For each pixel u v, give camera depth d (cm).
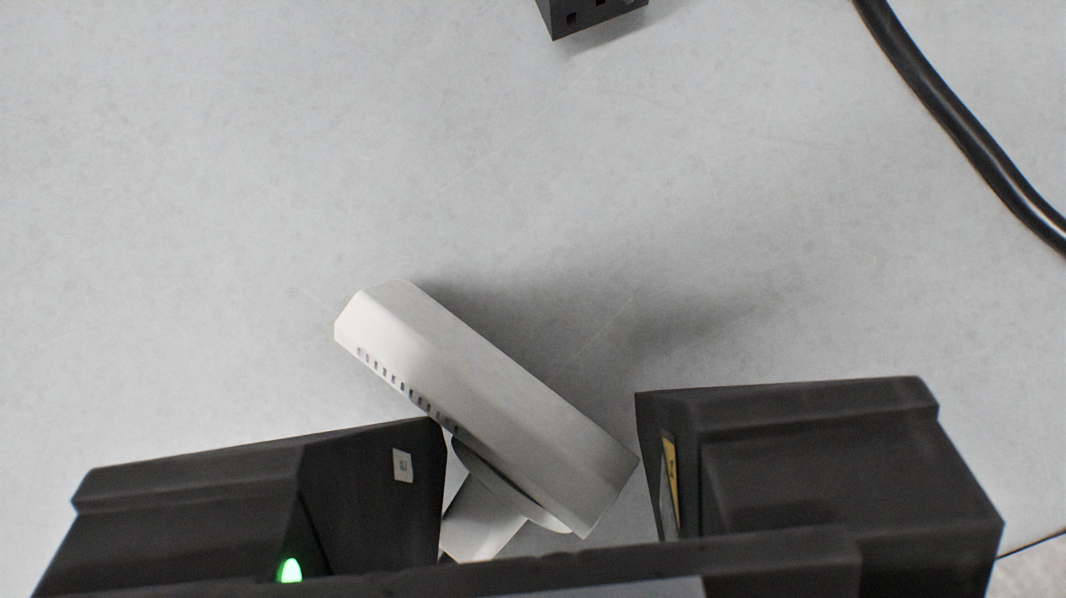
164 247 21.7
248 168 22.0
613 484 15.8
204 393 20.8
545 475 15.8
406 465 14.1
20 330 21.5
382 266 21.2
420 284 21.0
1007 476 19.0
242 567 8.1
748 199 20.9
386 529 12.4
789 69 21.5
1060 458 19.0
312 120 22.2
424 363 16.4
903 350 19.8
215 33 23.0
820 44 21.6
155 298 21.4
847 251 20.4
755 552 7.1
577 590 7.0
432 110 22.0
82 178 22.3
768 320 20.2
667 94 21.6
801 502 7.9
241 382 20.8
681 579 6.9
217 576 8.1
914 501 7.8
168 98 22.6
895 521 7.6
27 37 23.4
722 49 21.8
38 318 21.5
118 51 23.1
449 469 19.9
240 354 20.9
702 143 21.3
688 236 20.8
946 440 8.3
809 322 20.1
